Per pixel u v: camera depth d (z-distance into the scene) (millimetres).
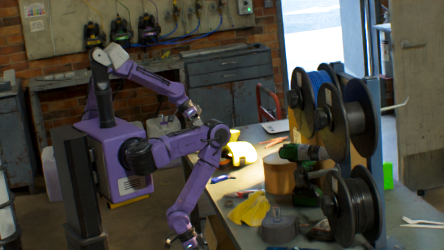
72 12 5770
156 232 4630
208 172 2574
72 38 5821
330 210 2097
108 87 2598
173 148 2487
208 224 3580
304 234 2353
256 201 2531
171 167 5868
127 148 2480
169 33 5954
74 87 5964
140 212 4995
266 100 5845
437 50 4540
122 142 2509
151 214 4937
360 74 6891
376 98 2051
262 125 3591
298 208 2570
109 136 2509
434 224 2298
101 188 2604
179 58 5774
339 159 2034
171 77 6120
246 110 5829
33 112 5468
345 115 1945
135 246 4454
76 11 5776
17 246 4031
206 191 2918
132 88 6071
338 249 2217
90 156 2574
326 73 2282
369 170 2119
